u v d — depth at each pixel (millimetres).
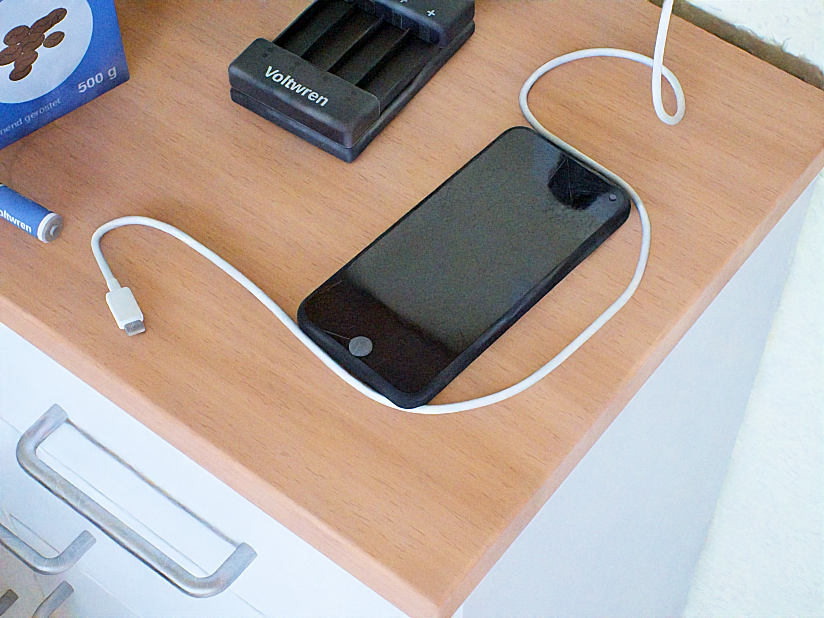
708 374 887
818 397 1013
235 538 782
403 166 781
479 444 691
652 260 747
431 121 798
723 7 839
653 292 737
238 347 720
